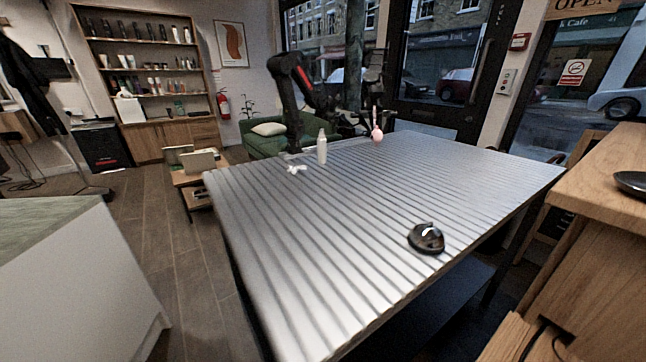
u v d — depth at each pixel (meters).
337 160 1.019
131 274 0.975
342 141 1.223
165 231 1.949
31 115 2.685
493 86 1.560
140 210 2.239
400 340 0.952
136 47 2.974
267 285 0.442
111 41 2.752
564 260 0.413
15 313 0.590
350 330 0.354
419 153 1.107
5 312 0.571
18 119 2.482
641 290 0.347
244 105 4.047
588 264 0.388
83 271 0.771
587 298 0.401
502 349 0.445
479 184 0.806
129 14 2.828
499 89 1.505
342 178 0.850
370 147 1.194
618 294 0.368
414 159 1.031
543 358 0.436
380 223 0.601
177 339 1.169
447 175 0.877
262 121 3.426
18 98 2.584
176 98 3.428
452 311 1.066
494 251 1.698
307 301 0.399
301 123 1.007
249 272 0.455
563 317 0.438
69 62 2.700
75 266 0.745
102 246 0.845
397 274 0.451
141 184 2.746
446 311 1.066
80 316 0.754
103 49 2.813
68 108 2.835
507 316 0.504
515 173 0.892
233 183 0.812
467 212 0.648
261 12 3.655
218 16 3.354
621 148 0.587
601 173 0.445
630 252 0.346
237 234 0.560
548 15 1.210
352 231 0.573
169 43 2.982
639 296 0.350
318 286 0.426
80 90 2.836
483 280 1.224
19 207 0.767
